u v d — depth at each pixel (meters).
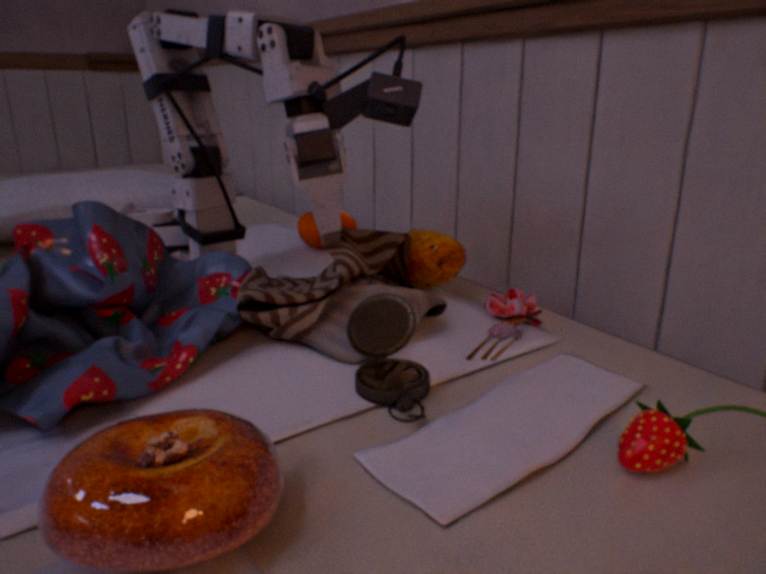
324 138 0.451
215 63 1.307
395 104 0.472
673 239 0.512
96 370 0.357
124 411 0.369
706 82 0.462
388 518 0.280
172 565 0.231
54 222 0.467
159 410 0.370
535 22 0.574
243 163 1.303
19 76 1.602
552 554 0.258
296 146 0.456
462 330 0.491
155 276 0.467
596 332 0.496
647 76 0.501
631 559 0.255
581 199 0.579
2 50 1.570
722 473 0.311
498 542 0.266
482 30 0.633
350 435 0.348
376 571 0.249
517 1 0.577
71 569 0.245
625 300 0.558
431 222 0.784
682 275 0.507
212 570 0.245
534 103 0.606
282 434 0.344
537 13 0.571
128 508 0.226
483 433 0.339
